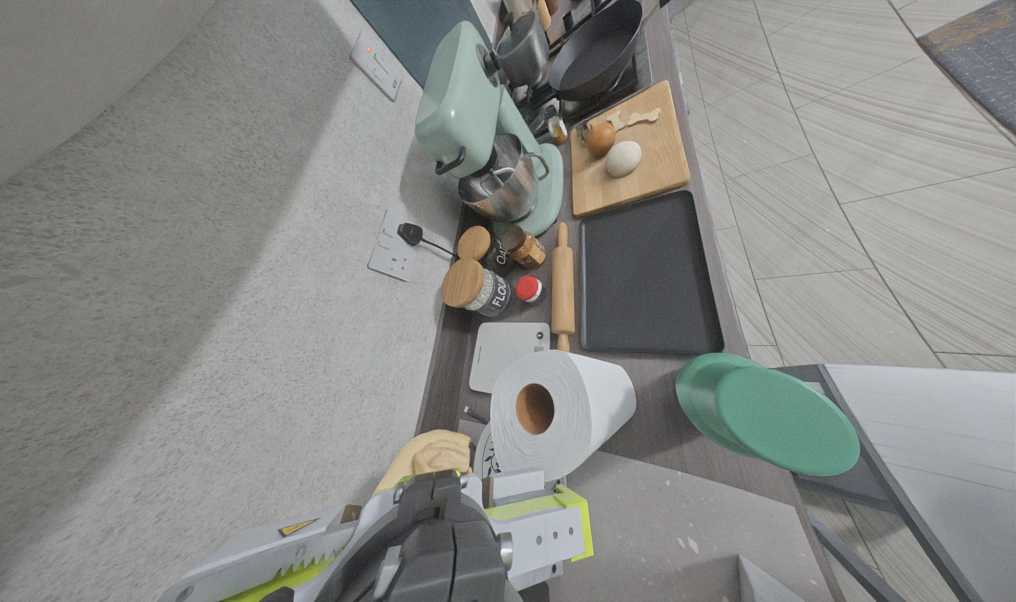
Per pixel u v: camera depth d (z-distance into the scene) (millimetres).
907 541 768
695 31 1761
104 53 225
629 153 517
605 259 521
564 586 375
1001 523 275
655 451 370
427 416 520
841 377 334
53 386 256
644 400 398
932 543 288
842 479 681
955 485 287
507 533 59
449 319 606
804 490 854
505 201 530
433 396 538
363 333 449
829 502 829
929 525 286
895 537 775
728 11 1675
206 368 309
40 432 253
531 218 641
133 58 263
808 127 1206
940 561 292
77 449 261
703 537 320
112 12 207
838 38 1290
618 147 531
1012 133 944
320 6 481
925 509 289
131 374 278
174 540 293
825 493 756
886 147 1056
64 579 260
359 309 448
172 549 292
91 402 266
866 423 315
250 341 337
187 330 303
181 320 301
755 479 315
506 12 1163
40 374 254
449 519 91
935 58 1096
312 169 420
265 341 347
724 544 311
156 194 303
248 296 340
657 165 518
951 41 1094
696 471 341
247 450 328
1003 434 286
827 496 833
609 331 463
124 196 290
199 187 325
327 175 436
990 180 921
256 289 347
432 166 650
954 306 853
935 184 964
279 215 376
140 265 289
